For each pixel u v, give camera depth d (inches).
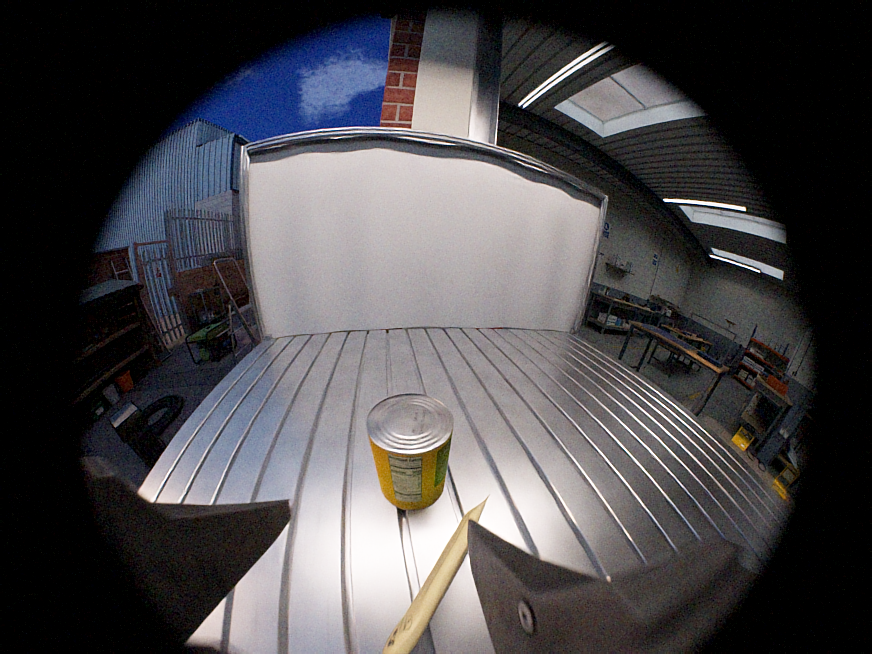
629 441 11.86
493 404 14.78
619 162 78.74
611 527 7.07
